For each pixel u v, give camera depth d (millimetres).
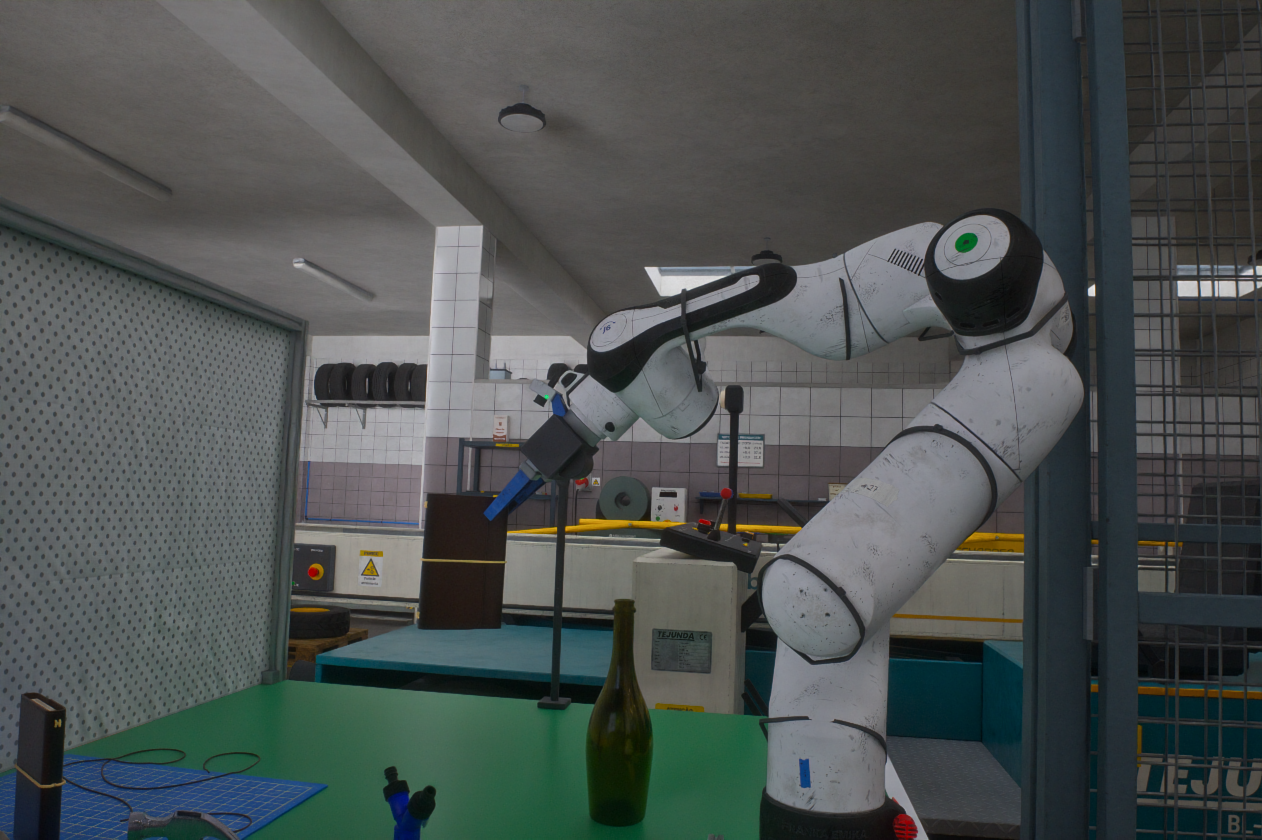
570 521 6145
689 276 9832
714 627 2327
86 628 1435
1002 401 767
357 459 12878
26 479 1309
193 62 4717
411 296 10320
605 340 1000
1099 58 1112
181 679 1681
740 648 2670
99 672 1465
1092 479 5592
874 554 753
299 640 5961
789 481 5918
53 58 4679
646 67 4657
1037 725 1130
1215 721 1139
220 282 9891
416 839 1085
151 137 5766
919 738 2968
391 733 1599
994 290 768
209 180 6574
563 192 6634
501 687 2468
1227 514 2434
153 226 7790
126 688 1530
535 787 1331
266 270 9285
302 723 1638
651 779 1391
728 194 6550
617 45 4437
